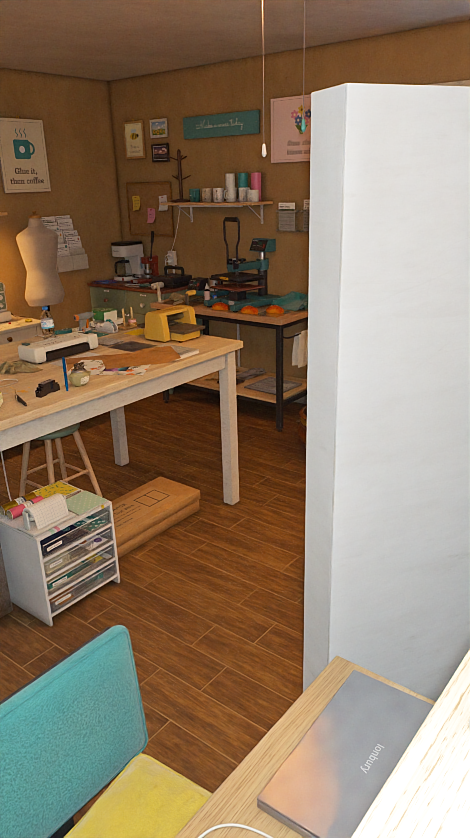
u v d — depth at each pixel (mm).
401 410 1252
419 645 1503
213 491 3611
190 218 5135
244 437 4354
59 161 5032
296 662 2319
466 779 373
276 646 2401
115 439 3915
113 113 5311
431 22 3533
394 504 1327
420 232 1137
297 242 4589
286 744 1084
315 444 1300
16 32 3490
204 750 1972
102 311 3509
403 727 1082
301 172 4404
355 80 3986
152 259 5358
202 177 4940
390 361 1204
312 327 1233
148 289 5018
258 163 4594
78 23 3333
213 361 3090
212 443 4269
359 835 343
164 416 4785
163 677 2267
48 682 1095
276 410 4388
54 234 4738
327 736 1069
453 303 1215
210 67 4604
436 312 1207
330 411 1219
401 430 1269
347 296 1123
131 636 2476
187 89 4783
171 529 3229
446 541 1422
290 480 3716
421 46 3692
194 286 5017
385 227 1107
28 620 2584
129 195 5466
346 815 936
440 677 1572
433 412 1285
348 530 1302
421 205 1120
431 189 1117
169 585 2782
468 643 1570
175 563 2941
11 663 2354
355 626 1401
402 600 1430
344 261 1099
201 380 4873
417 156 1086
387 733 1072
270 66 4312
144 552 3035
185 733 2034
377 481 1289
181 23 3395
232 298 4522
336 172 1068
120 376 2644
